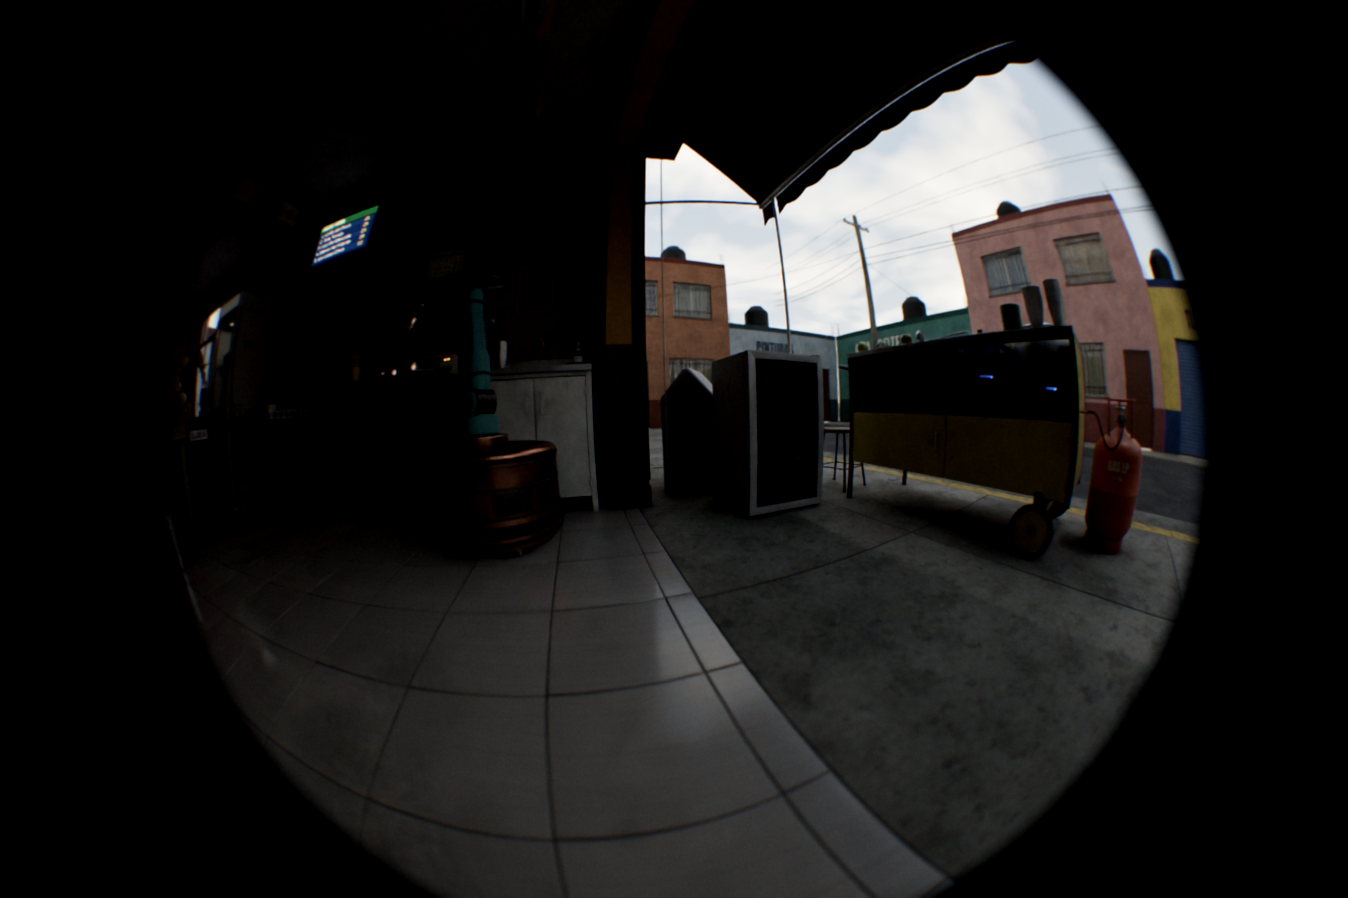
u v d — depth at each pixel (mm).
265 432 1128
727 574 1055
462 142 1264
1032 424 749
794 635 694
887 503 1664
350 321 1468
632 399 1809
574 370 1680
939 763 215
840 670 539
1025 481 784
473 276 1201
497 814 185
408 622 619
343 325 1446
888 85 662
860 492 1952
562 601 878
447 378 1565
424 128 939
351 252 1272
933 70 381
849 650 598
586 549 1280
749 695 513
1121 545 384
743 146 1677
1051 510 940
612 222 1658
